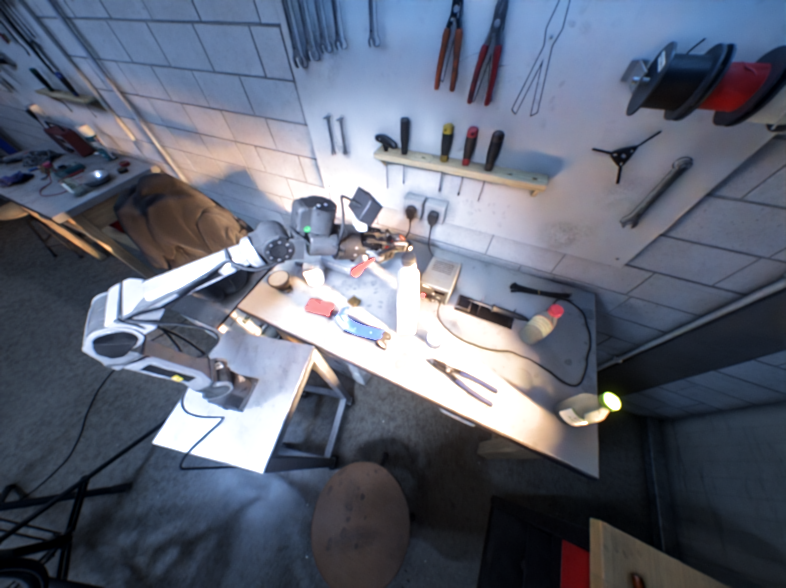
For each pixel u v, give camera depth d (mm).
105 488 1213
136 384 1594
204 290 1101
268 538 1146
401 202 944
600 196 646
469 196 805
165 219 847
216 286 1136
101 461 1349
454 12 500
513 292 894
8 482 1306
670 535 1075
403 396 1497
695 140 501
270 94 863
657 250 704
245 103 937
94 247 2214
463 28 523
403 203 944
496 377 717
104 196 1408
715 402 1054
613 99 507
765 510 854
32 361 1713
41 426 1464
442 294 816
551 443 617
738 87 377
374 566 728
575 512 1165
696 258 677
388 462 1304
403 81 643
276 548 1126
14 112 1969
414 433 1379
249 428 648
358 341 799
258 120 972
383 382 1551
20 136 2344
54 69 1264
